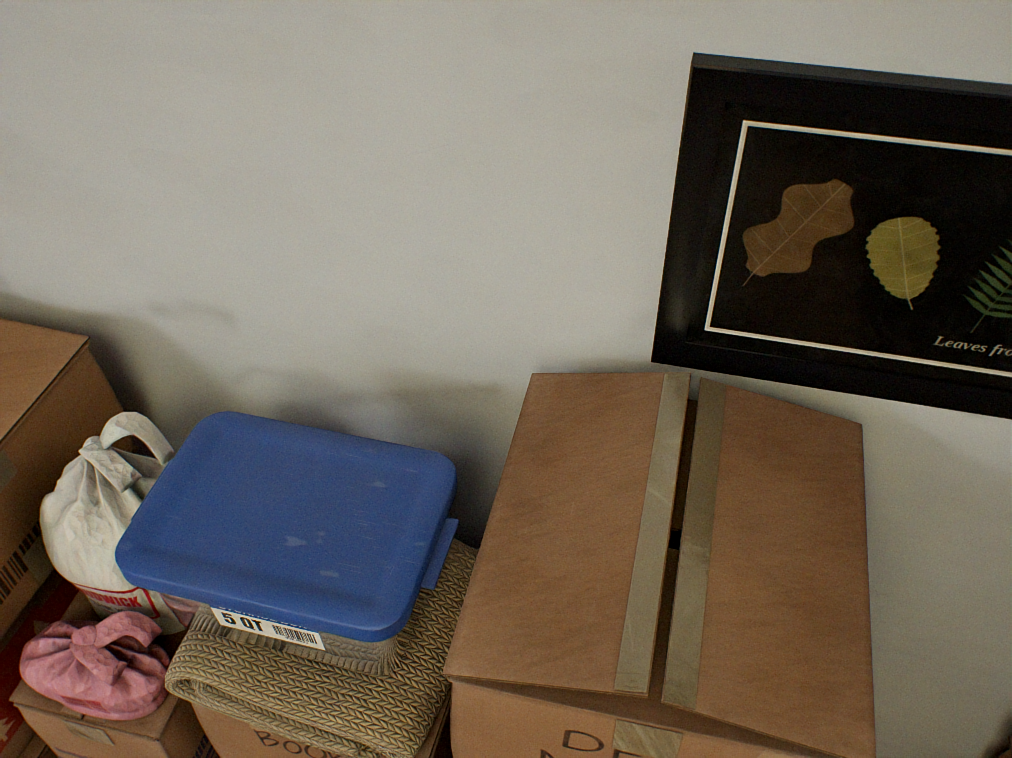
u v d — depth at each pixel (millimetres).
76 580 953
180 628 1029
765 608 723
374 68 793
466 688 718
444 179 856
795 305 845
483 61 764
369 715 829
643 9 703
